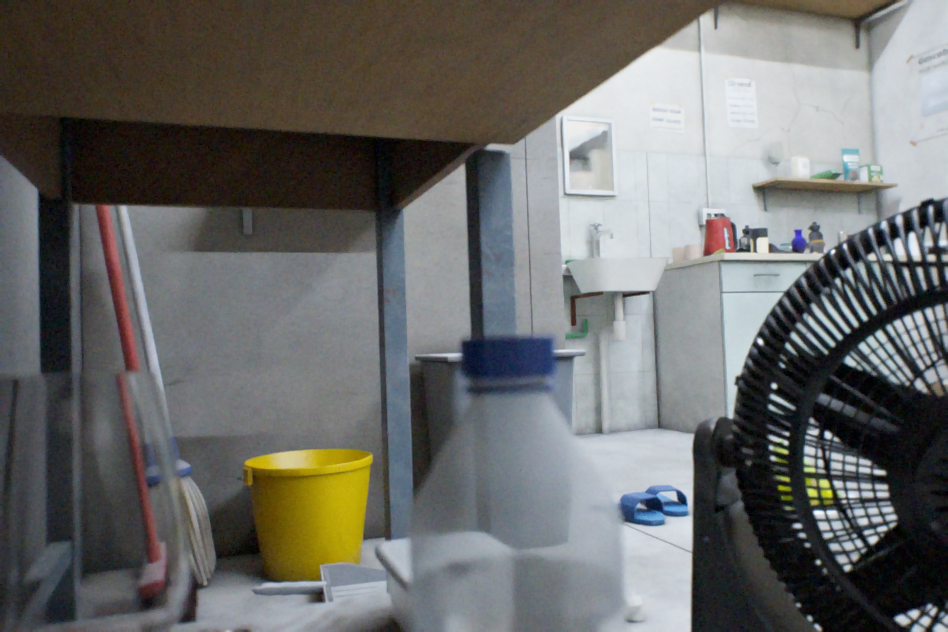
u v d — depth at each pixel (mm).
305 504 1486
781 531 799
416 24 460
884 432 714
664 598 1348
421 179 1015
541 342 273
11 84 537
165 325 1696
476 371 274
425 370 1821
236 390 1742
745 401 821
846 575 749
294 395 1787
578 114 3789
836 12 4341
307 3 427
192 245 1723
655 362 3881
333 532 1513
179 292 1709
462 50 504
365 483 1586
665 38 495
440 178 971
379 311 1192
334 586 1467
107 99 576
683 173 3980
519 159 2017
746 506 858
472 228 765
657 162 3927
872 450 771
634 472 2613
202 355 1720
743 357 3389
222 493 1722
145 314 1550
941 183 4065
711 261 3428
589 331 3745
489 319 746
